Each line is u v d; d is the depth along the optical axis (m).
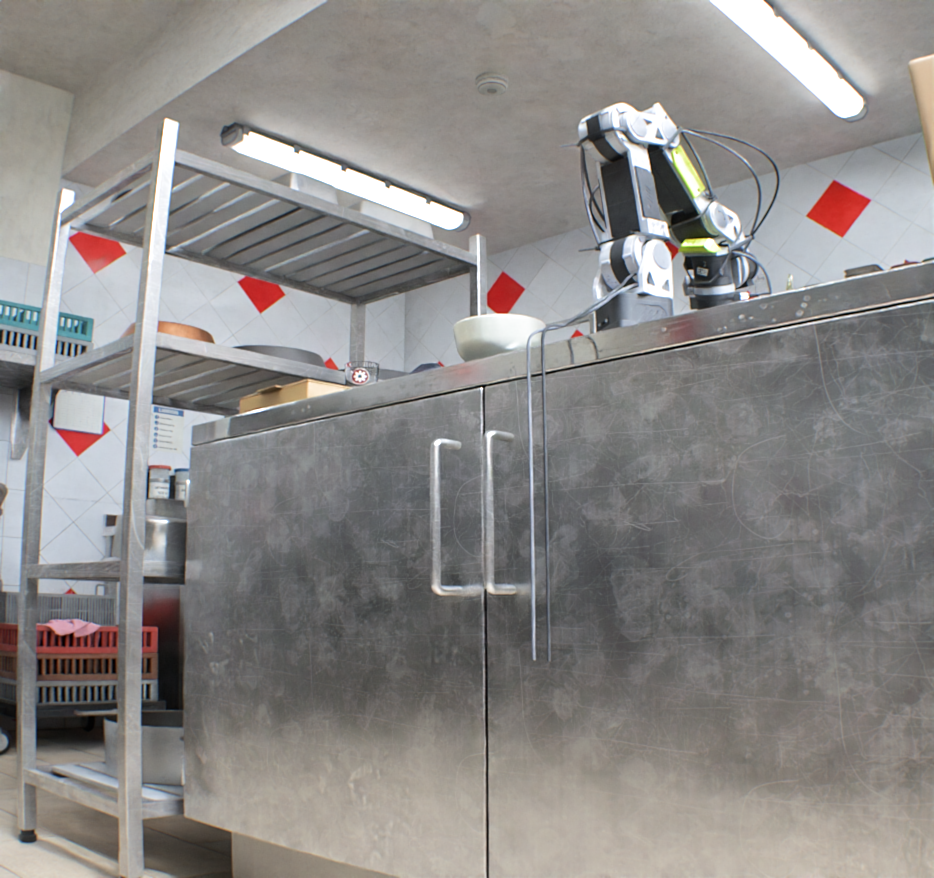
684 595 1.001
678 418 1.038
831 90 3.088
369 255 2.330
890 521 0.867
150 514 3.587
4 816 1.978
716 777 0.941
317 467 1.429
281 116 3.463
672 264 4.199
